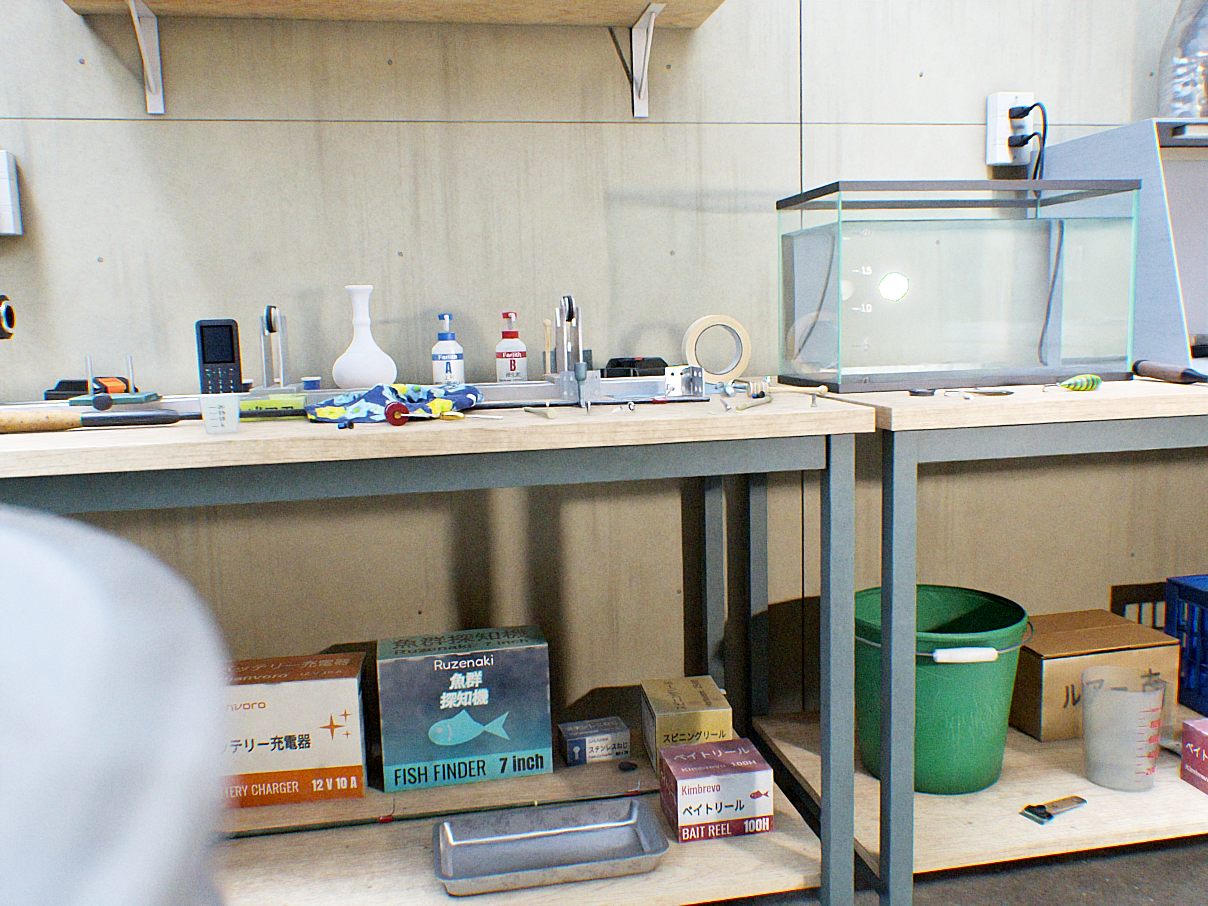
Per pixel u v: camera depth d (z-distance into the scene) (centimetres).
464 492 172.7
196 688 14.5
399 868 134.5
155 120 156.7
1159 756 160.9
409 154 164.3
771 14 172.4
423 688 155.3
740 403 128.5
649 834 137.8
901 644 125.0
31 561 24.0
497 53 164.9
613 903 125.6
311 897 128.3
